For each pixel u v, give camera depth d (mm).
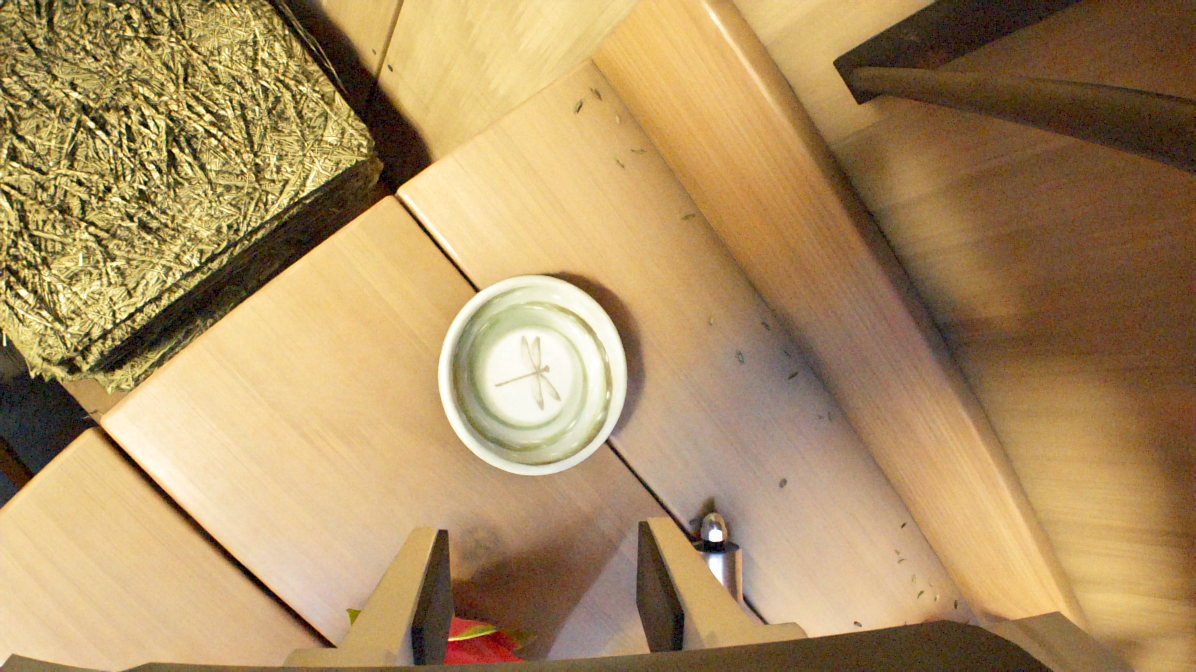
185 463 227
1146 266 226
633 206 344
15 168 355
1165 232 211
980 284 291
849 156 294
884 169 286
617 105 345
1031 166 235
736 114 298
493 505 287
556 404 299
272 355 248
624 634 314
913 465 394
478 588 280
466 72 464
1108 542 340
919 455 383
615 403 300
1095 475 316
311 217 489
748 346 376
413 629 90
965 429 338
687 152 339
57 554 201
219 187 427
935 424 353
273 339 248
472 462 285
